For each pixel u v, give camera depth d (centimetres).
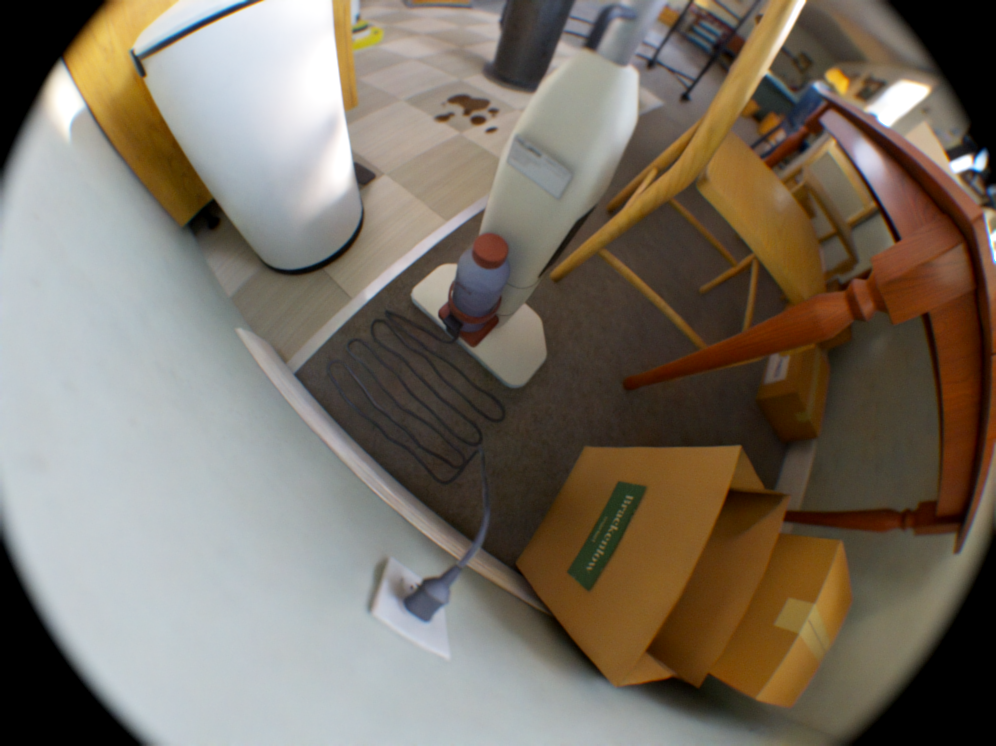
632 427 68.5
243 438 21.6
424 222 70.6
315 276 61.3
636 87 15.1
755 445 77.1
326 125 34.9
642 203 42.0
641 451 44.9
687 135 51.4
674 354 76.9
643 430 68.9
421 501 54.9
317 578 14.8
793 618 18.1
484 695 12.8
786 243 34.7
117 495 5.4
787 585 23.3
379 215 68.6
